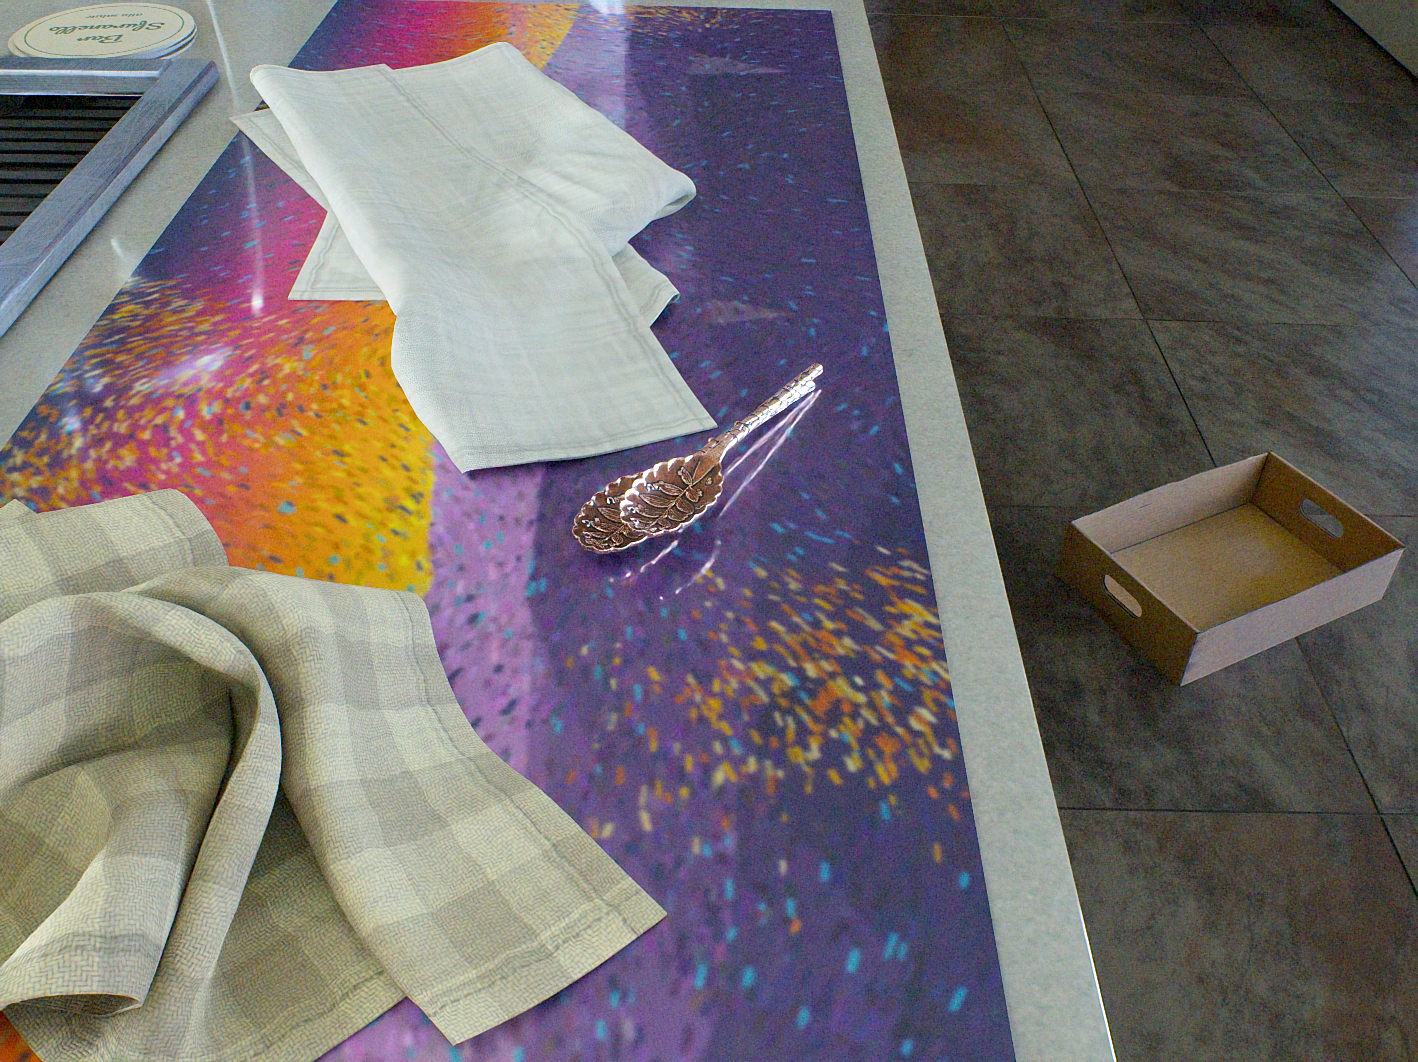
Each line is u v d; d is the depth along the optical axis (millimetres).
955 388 469
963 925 293
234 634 302
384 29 745
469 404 429
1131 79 3543
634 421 442
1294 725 1709
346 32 740
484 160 593
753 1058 267
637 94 675
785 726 338
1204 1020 1377
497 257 510
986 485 2100
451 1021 263
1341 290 2639
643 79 691
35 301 503
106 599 268
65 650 269
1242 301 2593
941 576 389
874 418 449
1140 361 2406
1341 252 2771
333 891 281
